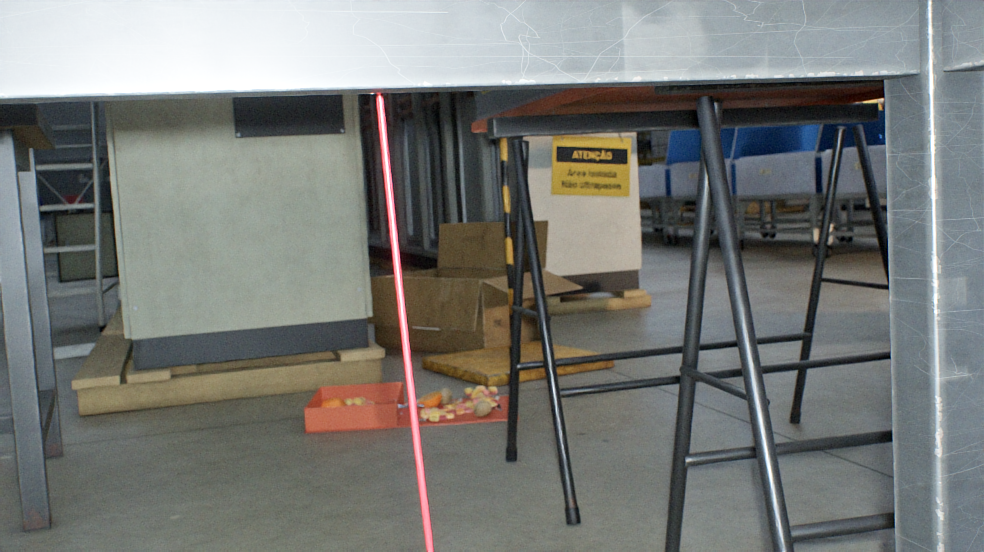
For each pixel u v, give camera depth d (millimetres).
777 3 665
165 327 3281
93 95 548
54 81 541
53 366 2647
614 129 2112
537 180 4941
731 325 4319
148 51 554
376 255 9024
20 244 2011
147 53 554
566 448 1927
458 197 8424
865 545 1715
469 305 3860
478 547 1811
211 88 565
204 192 3290
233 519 2052
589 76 630
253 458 2533
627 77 638
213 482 2334
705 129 1215
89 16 544
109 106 3191
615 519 1919
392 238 696
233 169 3312
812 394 2897
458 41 604
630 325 4492
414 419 707
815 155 7383
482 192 5699
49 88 541
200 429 2895
